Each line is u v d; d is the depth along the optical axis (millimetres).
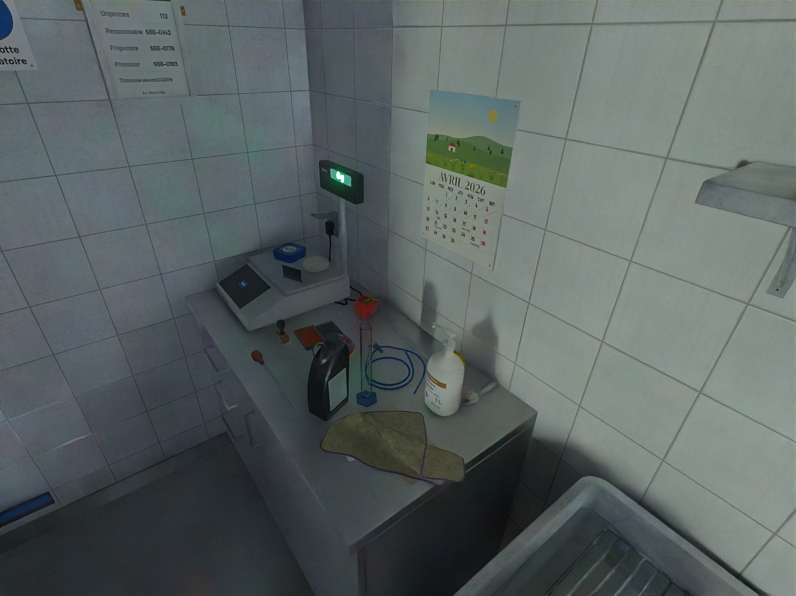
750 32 611
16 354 1428
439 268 1331
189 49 1354
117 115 1316
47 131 1234
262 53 1486
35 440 1585
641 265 832
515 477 1293
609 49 763
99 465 1785
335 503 927
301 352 1375
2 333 1379
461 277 1262
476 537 1316
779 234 652
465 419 1142
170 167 1466
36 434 1578
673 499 927
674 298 802
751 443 771
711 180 545
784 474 743
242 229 1718
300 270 1500
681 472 894
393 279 1562
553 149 906
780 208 491
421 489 960
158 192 1477
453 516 1122
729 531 850
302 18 1515
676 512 931
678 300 797
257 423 1344
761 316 701
